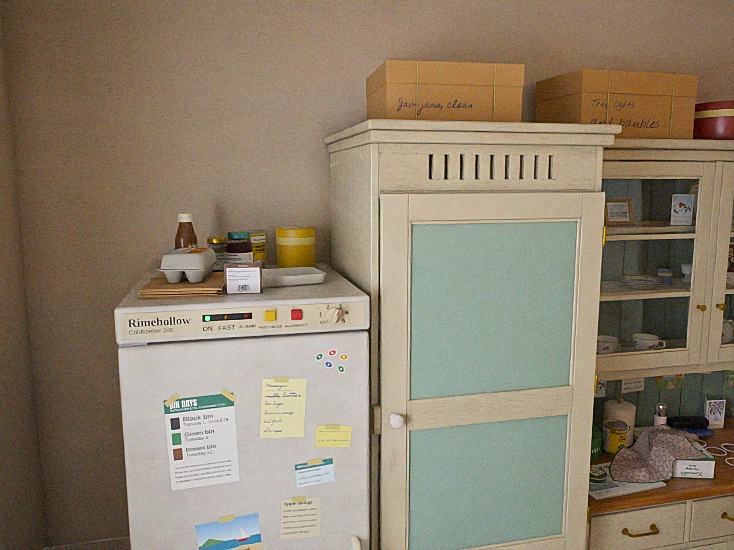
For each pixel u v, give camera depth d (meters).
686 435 2.079
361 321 1.386
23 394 1.727
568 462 1.642
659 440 2.057
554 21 2.059
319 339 1.368
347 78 1.919
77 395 1.861
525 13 2.030
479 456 1.579
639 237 1.936
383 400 1.481
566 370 1.604
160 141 1.813
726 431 2.318
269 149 1.893
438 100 1.586
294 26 1.858
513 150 1.492
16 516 1.632
